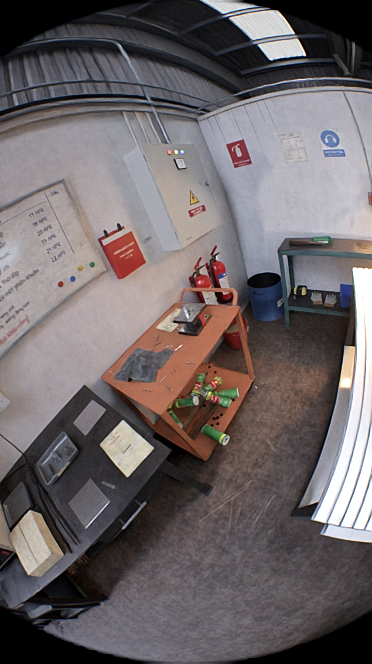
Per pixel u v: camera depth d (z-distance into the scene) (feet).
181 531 2.864
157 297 4.596
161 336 3.874
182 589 1.660
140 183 3.448
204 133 4.698
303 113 2.726
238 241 7.163
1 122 0.969
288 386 4.859
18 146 1.528
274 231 6.118
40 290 2.612
